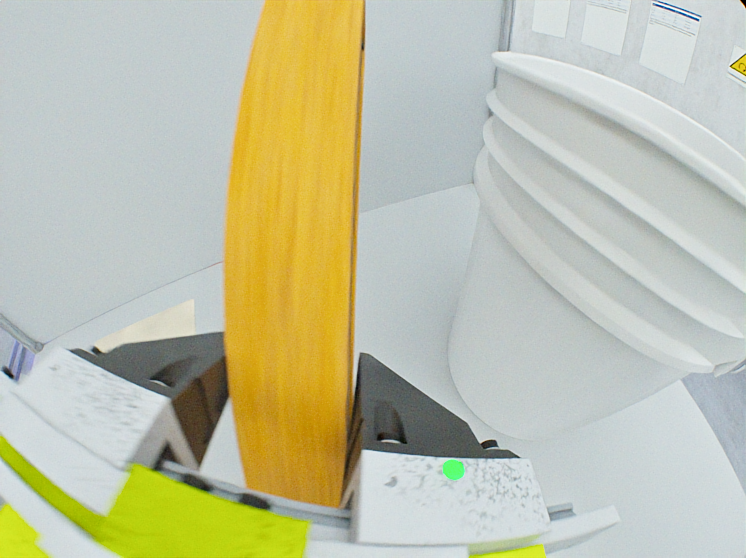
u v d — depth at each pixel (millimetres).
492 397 282
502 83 143
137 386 51
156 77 272
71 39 157
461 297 321
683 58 803
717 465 196
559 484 269
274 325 85
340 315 85
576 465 280
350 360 133
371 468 51
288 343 86
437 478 51
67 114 225
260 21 76
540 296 165
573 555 202
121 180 346
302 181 81
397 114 490
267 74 78
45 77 166
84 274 404
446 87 479
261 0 259
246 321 85
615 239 103
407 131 526
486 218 213
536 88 108
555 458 293
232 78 330
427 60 423
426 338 427
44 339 421
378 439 64
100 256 405
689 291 80
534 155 130
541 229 145
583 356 155
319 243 83
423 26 369
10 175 209
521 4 1771
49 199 282
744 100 522
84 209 334
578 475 271
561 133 105
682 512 179
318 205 82
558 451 298
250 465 90
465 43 414
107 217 369
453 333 363
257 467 90
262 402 87
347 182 81
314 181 81
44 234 307
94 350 58
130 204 381
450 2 342
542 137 118
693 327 87
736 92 552
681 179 63
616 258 102
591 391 169
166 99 303
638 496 225
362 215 625
